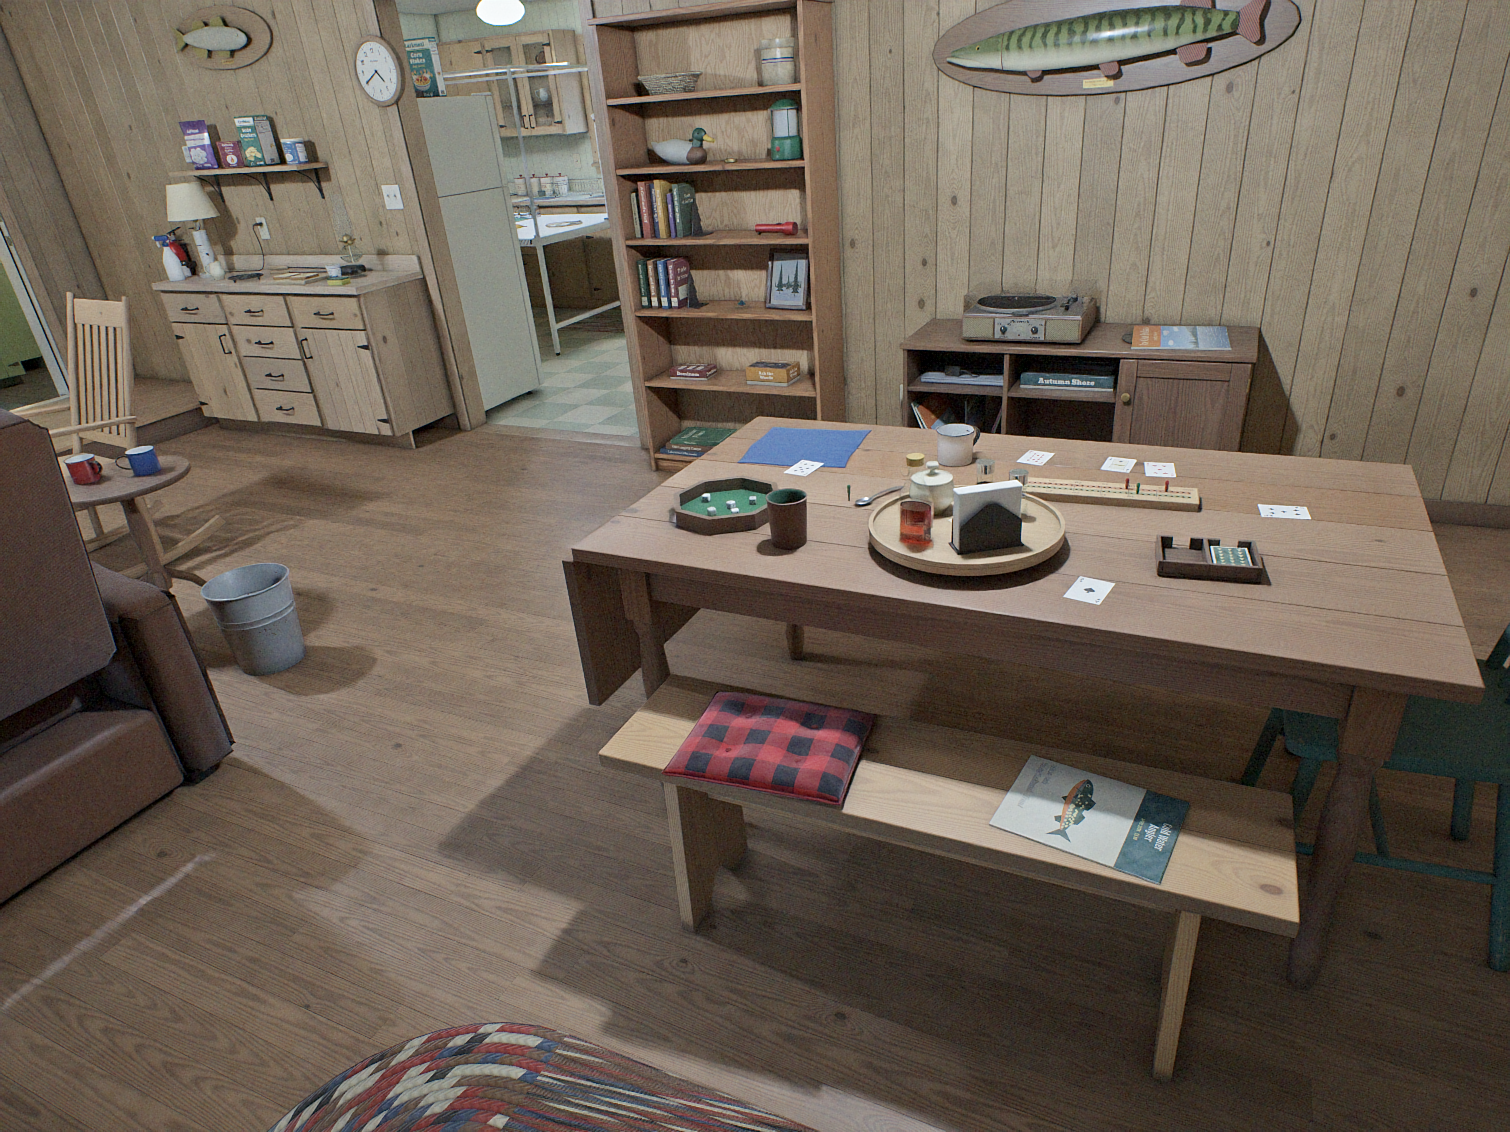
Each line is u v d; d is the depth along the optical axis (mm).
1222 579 1667
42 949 2093
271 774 2601
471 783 2503
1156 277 3500
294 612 3106
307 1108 1700
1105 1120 1583
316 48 4642
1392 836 2105
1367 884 1989
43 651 2182
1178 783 1647
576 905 2093
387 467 4863
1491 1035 1671
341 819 2411
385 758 2629
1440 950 1834
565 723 2717
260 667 3063
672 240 3949
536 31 7614
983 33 3368
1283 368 3455
